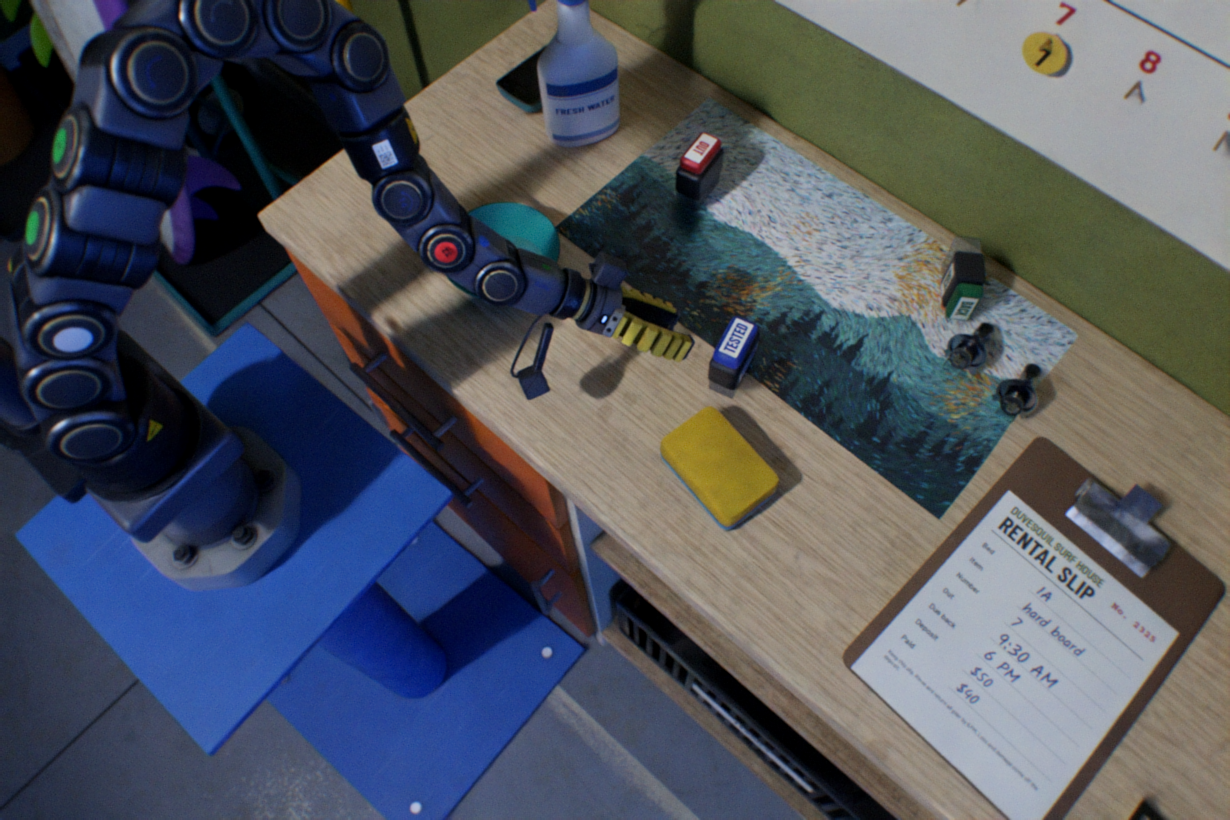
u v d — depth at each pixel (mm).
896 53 862
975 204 946
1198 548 818
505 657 1660
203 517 796
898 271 972
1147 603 793
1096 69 721
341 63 608
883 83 920
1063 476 854
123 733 1619
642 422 896
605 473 872
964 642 782
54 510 913
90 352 586
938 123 905
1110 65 709
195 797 1565
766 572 822
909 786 737
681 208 1019
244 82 2177
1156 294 851
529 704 1619
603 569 1287
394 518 901
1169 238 797
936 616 793
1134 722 745
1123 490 848
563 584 1333
